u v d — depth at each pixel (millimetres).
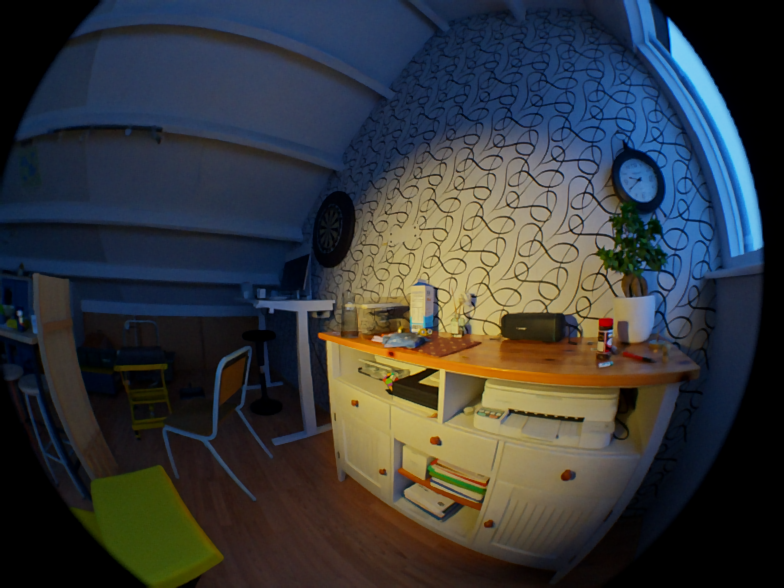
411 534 628
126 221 1275
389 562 456
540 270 818
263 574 287
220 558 143
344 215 1829
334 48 1158
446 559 436
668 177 340
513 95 845
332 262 1936
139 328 2225
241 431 1472
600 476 233
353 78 1307
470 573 321
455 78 1100
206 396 1963
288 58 1111
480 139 1018
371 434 873
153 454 779
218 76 990
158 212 1553
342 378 1106
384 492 784
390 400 842
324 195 2215
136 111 797
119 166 999
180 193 1568
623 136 474
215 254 2350
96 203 1034
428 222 1272
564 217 736
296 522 674
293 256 2568
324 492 945
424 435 669
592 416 361
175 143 1206
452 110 1136
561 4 390
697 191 222
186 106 1034
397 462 779
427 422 667
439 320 1190
